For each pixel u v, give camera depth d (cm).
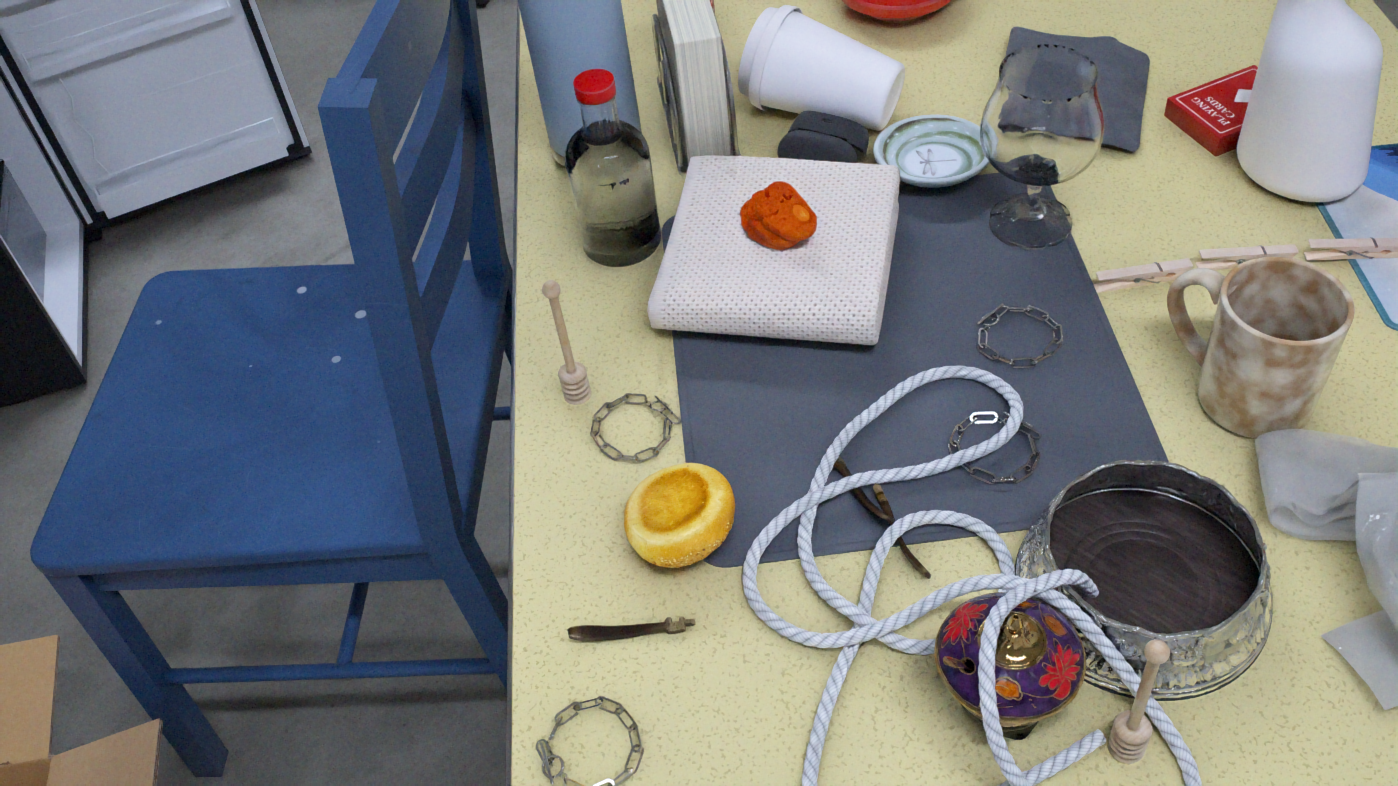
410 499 128.0
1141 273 96.0
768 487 87.2
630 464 89.9
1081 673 70.5
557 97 105.8
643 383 94.9
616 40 103.6
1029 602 72.9
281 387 140.1
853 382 92.8
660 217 107.2
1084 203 103.7
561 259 104.9
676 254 97.3
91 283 226.0
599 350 97.6
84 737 165.3
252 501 129.6
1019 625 69.2
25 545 187.6
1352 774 70.5
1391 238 95.9
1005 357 93.1
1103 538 81.5
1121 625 72.5
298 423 136.3
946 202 105.0
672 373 95.3
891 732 74.7
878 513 83.2
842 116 110.3
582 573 84.1
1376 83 93.6
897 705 75.8
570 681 78.9
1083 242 100.7
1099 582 79.4
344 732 162.6
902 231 103.1
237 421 137.3
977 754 73.3
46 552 127.6
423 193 106.6
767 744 74.9
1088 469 85.8
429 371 109.7
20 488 195.1
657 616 81.4
